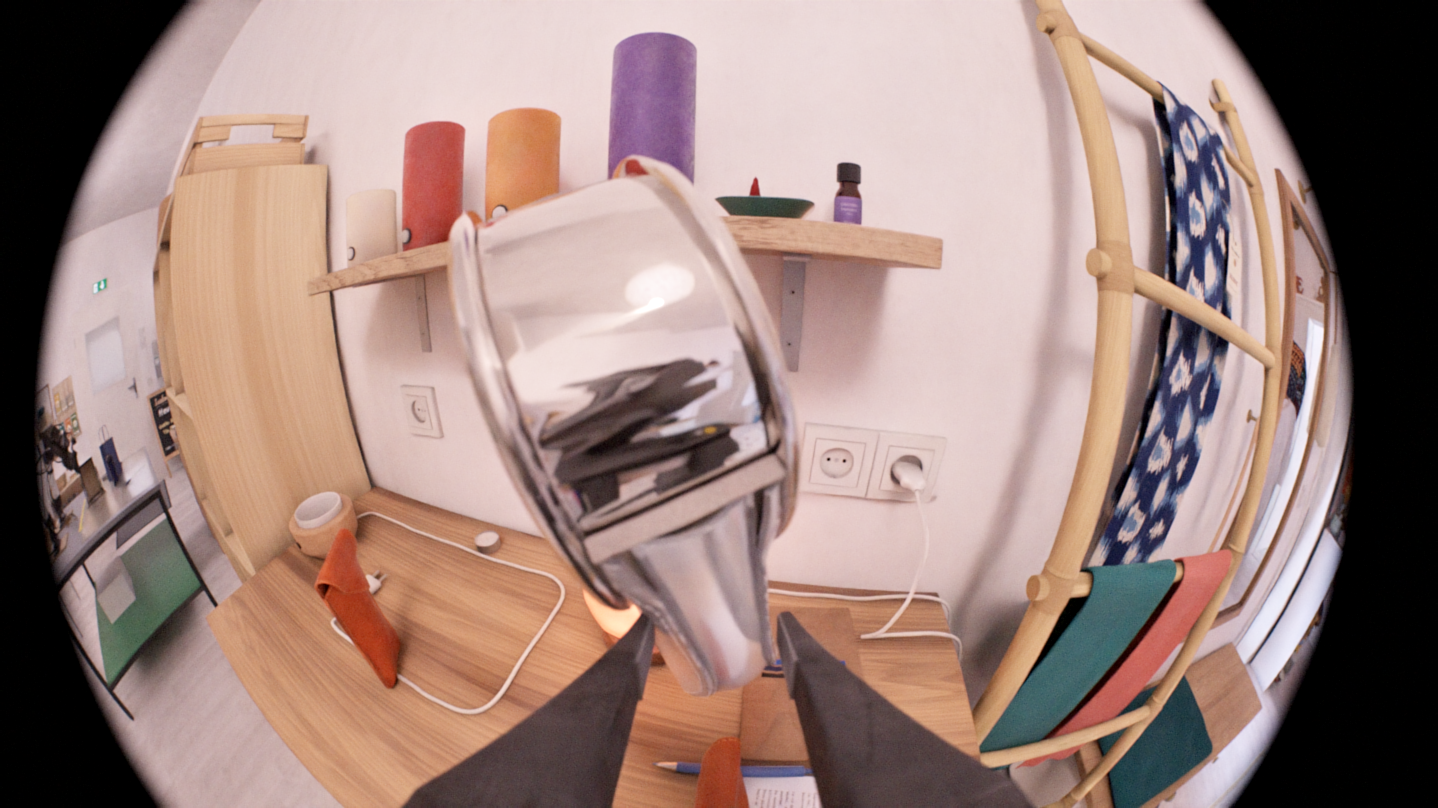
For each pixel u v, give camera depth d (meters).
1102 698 0.295
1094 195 0.200
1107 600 0.244
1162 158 0.163
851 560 0.497
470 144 0.399
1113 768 0.289
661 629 0.101
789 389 0.070
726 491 0.074
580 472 0.066
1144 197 0.223
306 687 0.246
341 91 0.384
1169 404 0.248
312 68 0.363
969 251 0.333
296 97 0.396
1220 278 0.155
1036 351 0.347
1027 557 0.435
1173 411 0.244
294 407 0.480
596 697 0.081
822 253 0.245
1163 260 0.241
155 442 1.452
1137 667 0.258
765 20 0.284
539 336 0.063
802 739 0.292
